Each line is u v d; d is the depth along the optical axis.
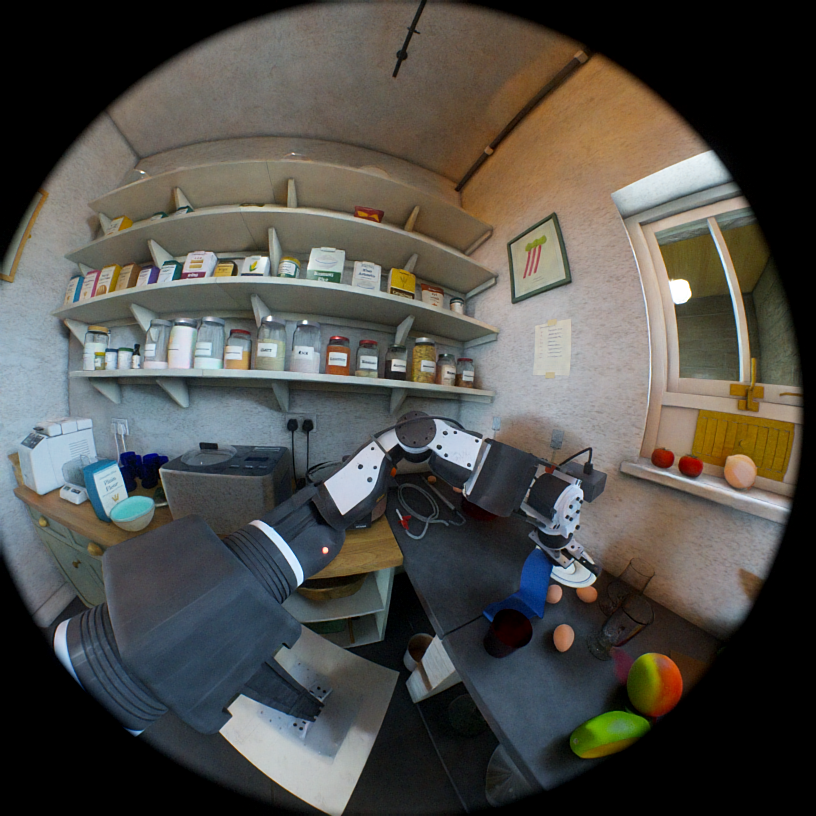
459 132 0.449
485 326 0.722
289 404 0.760
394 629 0.666
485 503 0.193
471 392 0.734
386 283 0.825
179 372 0.388
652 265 0.188
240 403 0.687
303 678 0.217
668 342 0.212
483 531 0.529
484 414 0.858
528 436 0.617
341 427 0.848
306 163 0.380
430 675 0.258
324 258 0.545
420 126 0.450
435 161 0.703
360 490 0.205
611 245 0.244
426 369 0.684
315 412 0.801
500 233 0.659
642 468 0.227
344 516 0.189
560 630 0.144
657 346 0.243
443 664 0.234
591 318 0.373
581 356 0.422
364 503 0.198
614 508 0.287
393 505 0.683
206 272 0.423
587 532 0.343
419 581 0.352
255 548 0.127
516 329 0.668
